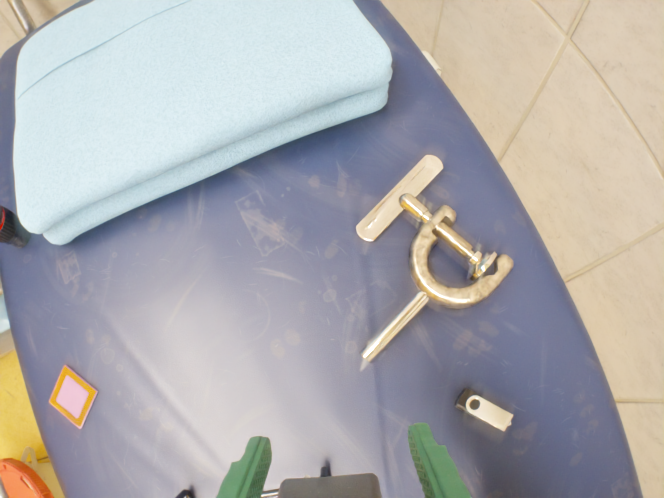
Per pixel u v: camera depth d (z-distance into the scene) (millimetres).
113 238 429
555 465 343
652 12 232
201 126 365
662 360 389
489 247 404
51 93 391
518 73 473
